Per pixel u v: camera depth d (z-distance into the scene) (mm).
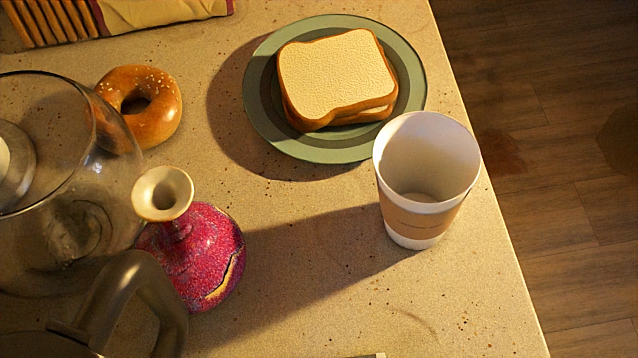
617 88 1879
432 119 582
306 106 679
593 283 1583
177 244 535
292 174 680
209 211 581
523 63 1937
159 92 699
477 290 609
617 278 1587
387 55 739
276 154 693
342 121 690
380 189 565
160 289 451
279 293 614
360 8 797
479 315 597
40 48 780
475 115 1847
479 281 614
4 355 363
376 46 716
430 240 613
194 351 588
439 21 2033
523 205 1697
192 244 543
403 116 578
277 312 604
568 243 1638
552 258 1619
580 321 1536
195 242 545
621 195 1702
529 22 2019
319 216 654
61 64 767
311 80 696
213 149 699
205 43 776
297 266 627
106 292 395
